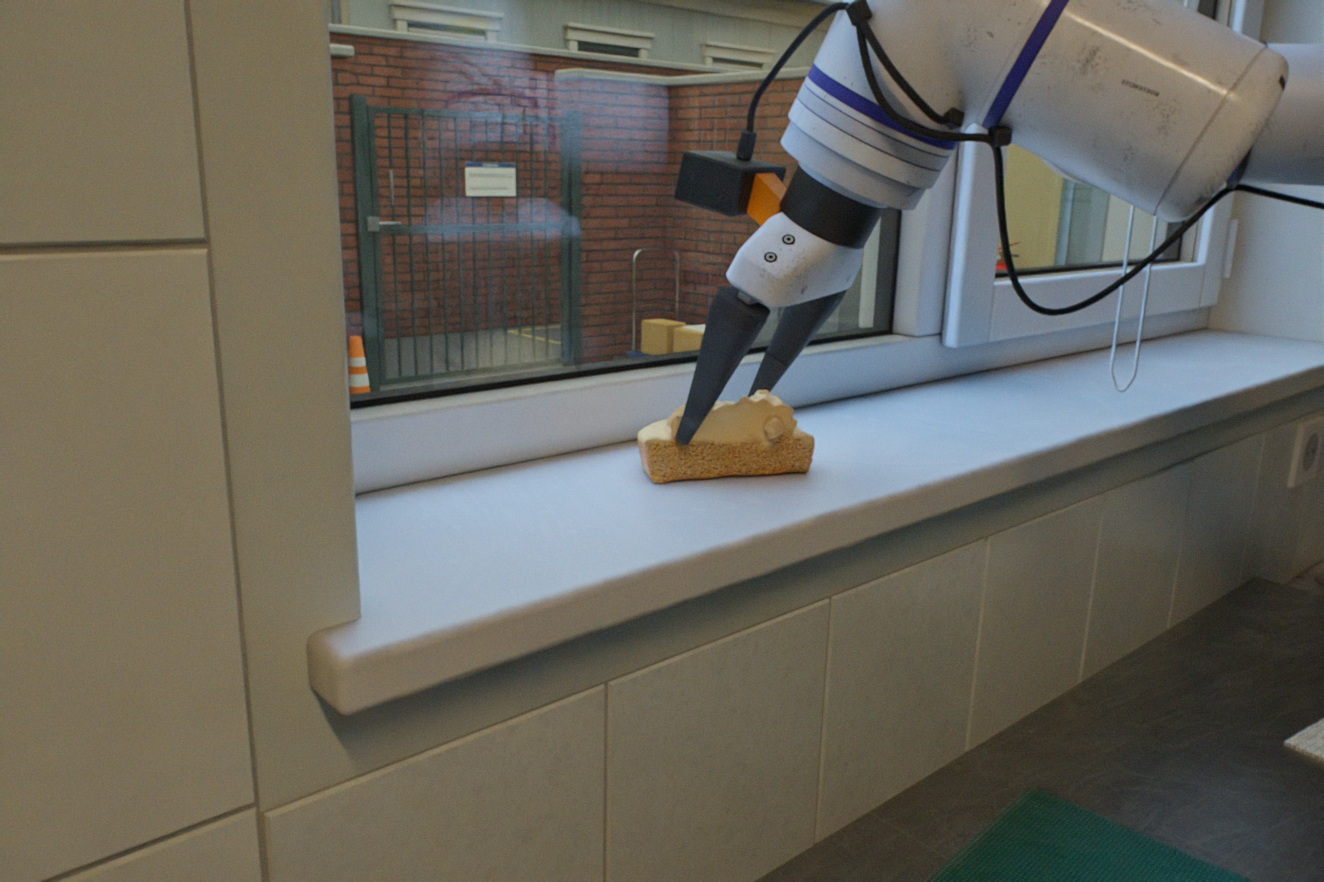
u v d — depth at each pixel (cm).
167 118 38.5
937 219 101.7
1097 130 55.0
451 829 54.4
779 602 69.4
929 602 81.3
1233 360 124.4
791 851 75.7
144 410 40.1
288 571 45.8
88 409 38.8
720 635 66.1
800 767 74.3
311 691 47.8
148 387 40.0
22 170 35.9
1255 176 66.6
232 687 44.8
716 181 66.0
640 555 57.4
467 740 53.9
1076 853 76.8
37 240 36.6
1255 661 108.8
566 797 59.4
